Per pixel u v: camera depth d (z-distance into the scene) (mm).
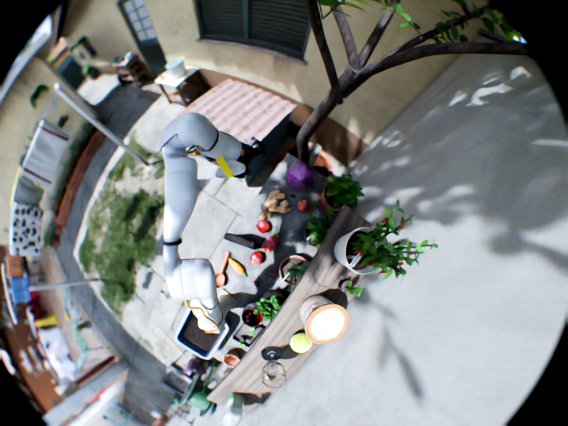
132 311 1590
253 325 803
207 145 337
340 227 543
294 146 1882
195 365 1316
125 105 1936
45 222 1077
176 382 1449
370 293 451
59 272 1395
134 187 1794
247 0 491
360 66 444
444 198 323
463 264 191
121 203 1752
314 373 392
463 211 238
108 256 1645
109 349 1388
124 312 1568
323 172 1907
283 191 1040
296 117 1724
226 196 1868
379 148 1117
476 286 135
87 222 1652
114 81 2018
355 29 508
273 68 1201
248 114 1311
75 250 1555
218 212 1842
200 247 1784
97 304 1504
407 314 273
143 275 1679
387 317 326
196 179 326
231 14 669
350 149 1699
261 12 622
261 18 694
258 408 413
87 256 1586
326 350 440
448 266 231
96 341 1354
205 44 1071
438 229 310
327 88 1157
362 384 229
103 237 1666
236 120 1259
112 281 1606
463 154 266
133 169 1819
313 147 1490
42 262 1252
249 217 1008
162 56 1407
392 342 257
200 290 319
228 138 401
